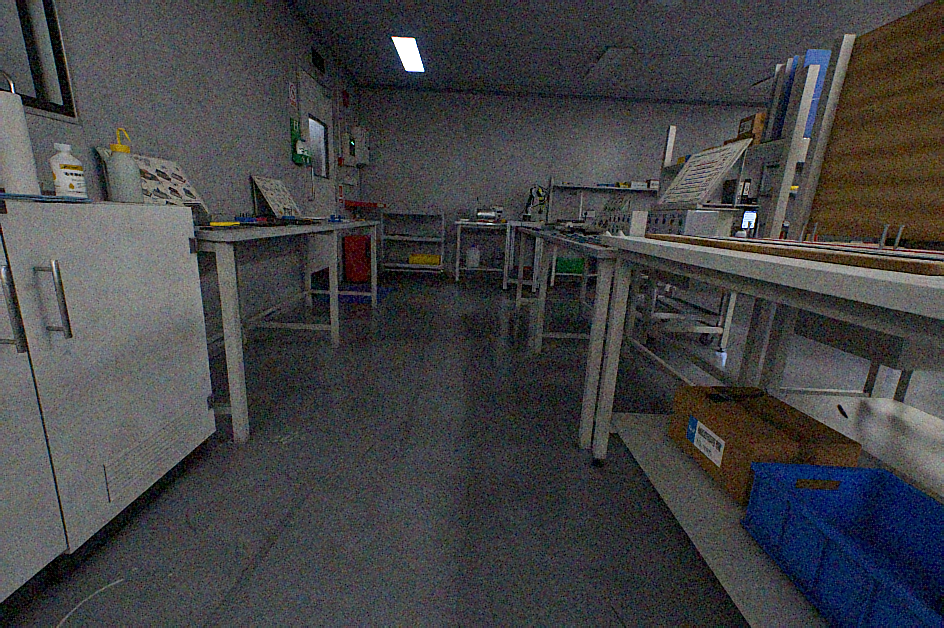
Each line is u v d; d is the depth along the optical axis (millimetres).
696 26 3438
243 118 2752
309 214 3939
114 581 1021
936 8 1232
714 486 1156
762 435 1080
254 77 2873
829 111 1526
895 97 1326
